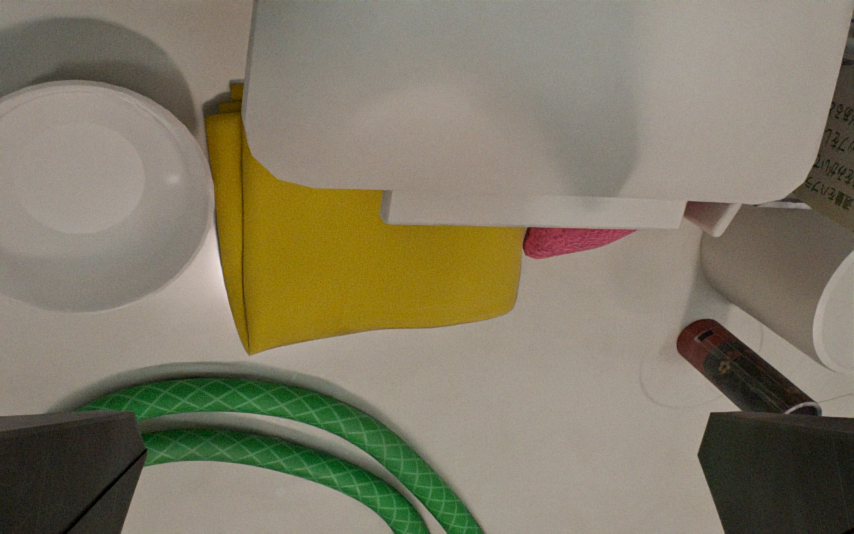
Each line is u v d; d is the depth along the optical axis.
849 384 0.433
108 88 0.239
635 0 0.142
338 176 0.148
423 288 0.315
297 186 0.289
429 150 0.146
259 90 0.139
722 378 0.349
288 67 0.135
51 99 0.252
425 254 0.307
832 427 0.098
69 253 0.280
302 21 0.132
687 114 0.156
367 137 0.142
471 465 0.382
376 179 0.150
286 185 0.288
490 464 0.385
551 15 0.139
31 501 0.094
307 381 0.339
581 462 0.400
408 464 0.353
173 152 0.272
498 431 0.377
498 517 0.402
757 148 0.164
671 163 0.160
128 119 0.265
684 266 0.364
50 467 0.100
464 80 0.141
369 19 0.133
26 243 0.273
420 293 0.317
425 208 0.162
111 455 0.124
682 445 0.414
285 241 0.297
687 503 0.437
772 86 0.158
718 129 0.159
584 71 0.146
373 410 0.354
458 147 0.147
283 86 0.137
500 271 0.317
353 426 0.337
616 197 0.168
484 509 0.397
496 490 0.393
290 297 0.306
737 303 0.355
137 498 0.343
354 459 0.363
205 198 0.264
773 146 0.165
